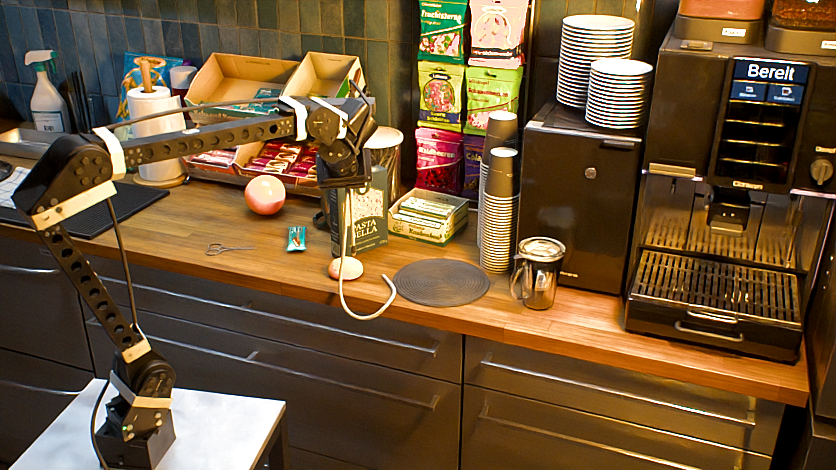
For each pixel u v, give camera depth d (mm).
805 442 1366
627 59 1596
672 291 1479
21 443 2340
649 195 1597
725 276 1539
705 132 1390
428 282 1667
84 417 1461
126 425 1291
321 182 1502
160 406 1320
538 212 1606
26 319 2073
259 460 1394
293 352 1777
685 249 1622
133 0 2300
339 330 1649
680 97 1381
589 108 1531
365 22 2069
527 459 1659
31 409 2231
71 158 1088
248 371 1855
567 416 1576
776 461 1649
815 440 1318
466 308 1584
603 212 1555
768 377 1384
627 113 1521
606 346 1466
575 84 1626
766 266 1571
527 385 1580
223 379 1897
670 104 1392
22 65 2557
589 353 1474
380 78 2117
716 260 1738
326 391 1790
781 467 1575
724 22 1412
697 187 1556
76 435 1416
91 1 2355
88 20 2392
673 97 1385
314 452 1893
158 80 2239
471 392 1639
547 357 1536
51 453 1374
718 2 1406
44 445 1392
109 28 2372
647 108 1663
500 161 1615
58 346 2072
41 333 2075
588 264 1613
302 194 2044
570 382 1491
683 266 1569
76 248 1158
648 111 1644
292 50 2178
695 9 1424
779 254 1552
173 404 1495
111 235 1873
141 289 1809
